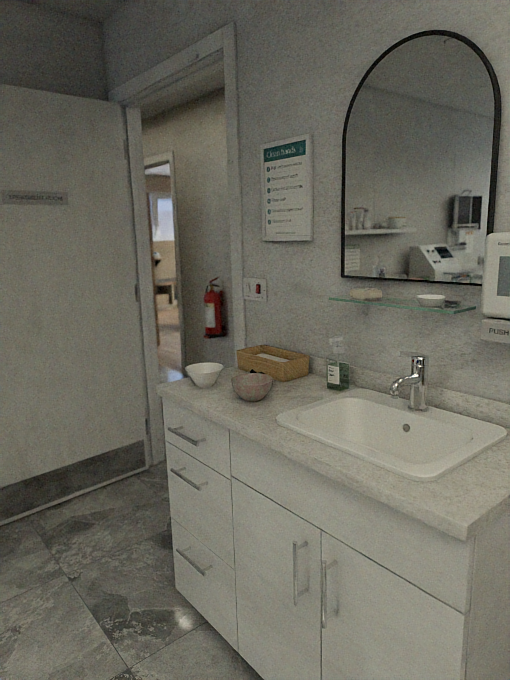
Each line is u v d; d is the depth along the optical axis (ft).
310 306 5.596
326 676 3.964
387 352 4.869
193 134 13.752
